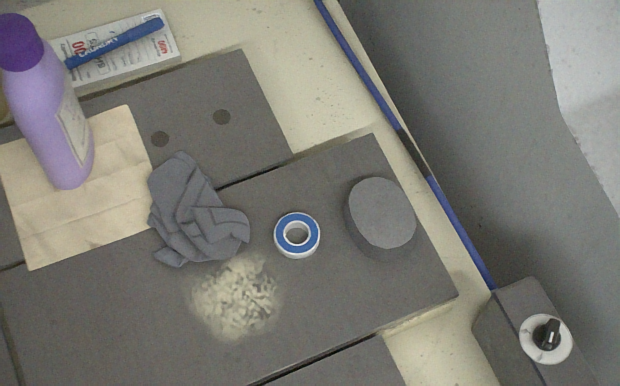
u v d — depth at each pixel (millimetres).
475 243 1316
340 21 1209
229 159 1060
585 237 994
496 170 1149
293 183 1049
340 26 1206
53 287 988
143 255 1006
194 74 1109
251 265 1004
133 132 1071
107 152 1059
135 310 979
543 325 888
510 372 954
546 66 937
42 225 1018
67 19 1199
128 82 1160
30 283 990
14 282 990
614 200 918
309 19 1209
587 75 944
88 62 1156
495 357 981
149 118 1081
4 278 992
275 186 1047
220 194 1040
